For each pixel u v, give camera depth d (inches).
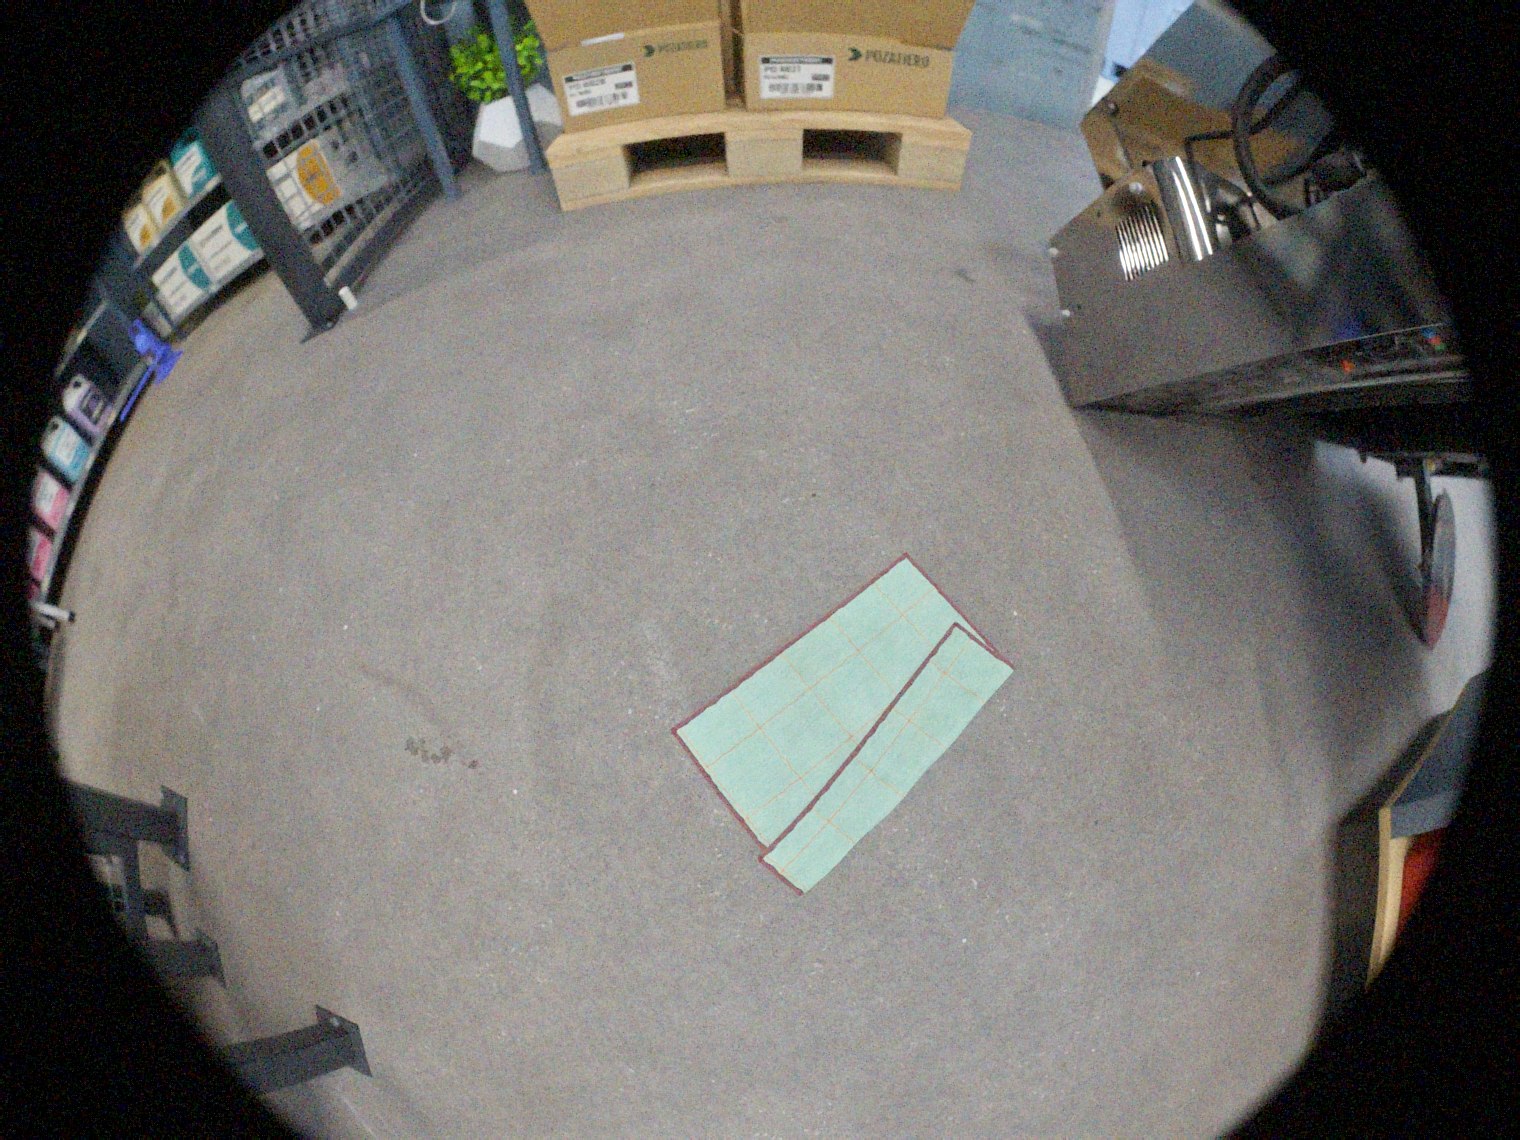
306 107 21.61
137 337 25.87
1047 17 31.16
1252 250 7.88
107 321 23.80
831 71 24.35
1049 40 34.73
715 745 15.00
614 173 28.72
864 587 17.11
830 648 16.24
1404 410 11.32
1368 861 8.06
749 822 13.97
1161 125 12.15
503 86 28.66
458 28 29.02
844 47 22.42
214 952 8.90
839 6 18.62
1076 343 19.03
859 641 16.31
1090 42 32.76
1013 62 39.78
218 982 8.06
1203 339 11.30
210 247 29.52
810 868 13.23
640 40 21.25
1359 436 15.22
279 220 17.74
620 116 27.01
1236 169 9.38
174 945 6.69
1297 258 6.29
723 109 27.49
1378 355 5.74
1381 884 6.02
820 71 24.35
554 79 22.89
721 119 26.29
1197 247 10.53
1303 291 6.55
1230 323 9.87
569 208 30.70
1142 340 14.51
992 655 15.86
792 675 15.89
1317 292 6.05
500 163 36.63
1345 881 9.11
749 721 15.30
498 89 29.55
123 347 30.31
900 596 16.94
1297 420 15.27
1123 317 15.29
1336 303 5.52
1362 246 3.82
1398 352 4.78
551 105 33.78
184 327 41.45
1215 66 6.84
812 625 16.58
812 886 13.04
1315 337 6.67
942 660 15.89
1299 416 15.23
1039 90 43.16
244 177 12.89
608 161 27.70
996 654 15.85
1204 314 10.91
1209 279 10.16
